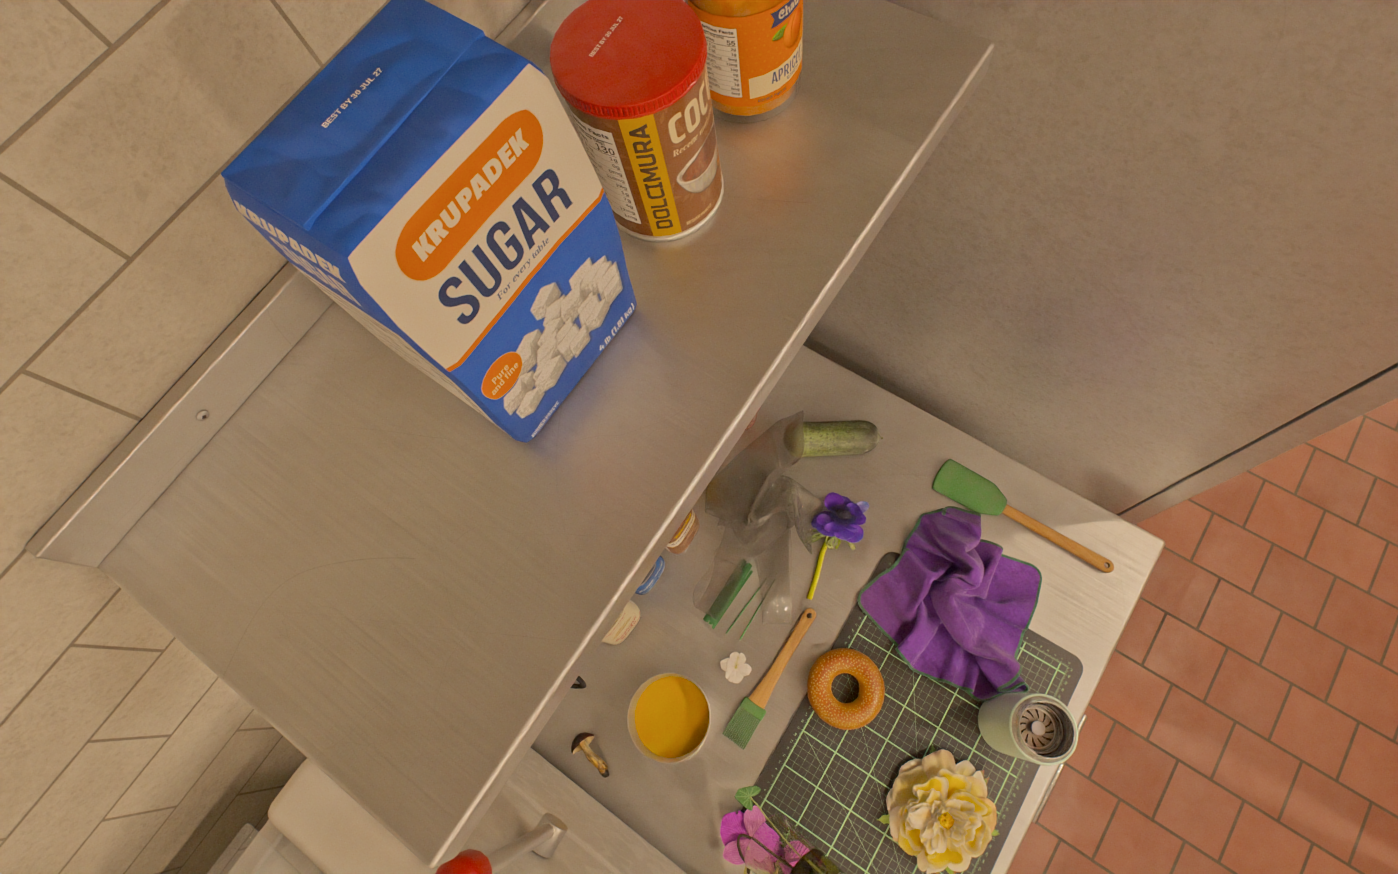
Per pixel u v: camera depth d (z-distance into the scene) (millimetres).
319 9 409
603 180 454
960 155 685
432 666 412
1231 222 578
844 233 484
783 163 509
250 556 445
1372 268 542
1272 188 535
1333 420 697
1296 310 612
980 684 981
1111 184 614
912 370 1109
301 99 285
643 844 911
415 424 466
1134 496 1039
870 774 958
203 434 468
